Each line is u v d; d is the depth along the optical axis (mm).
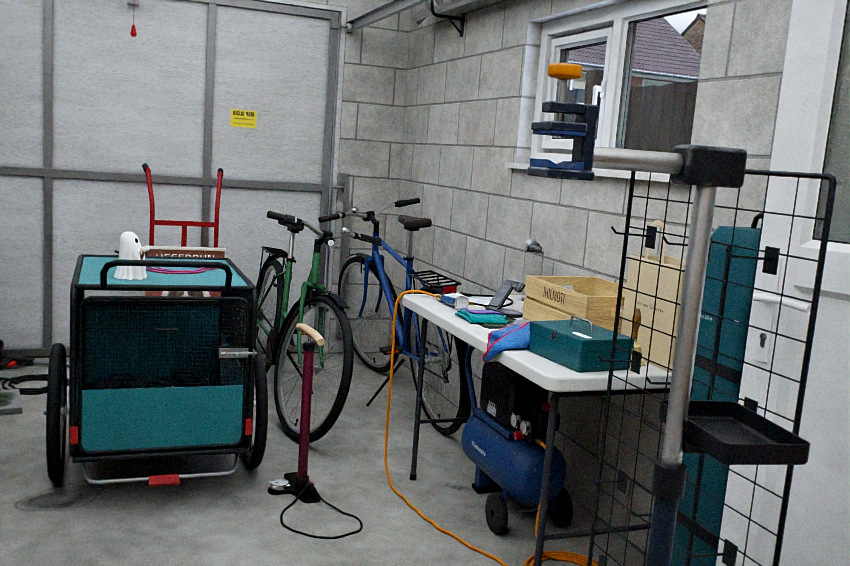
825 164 1756
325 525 2845
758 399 1883
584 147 1197
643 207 2820
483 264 4019
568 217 3280
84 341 3502
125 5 4497
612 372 2074
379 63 5025
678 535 2269
